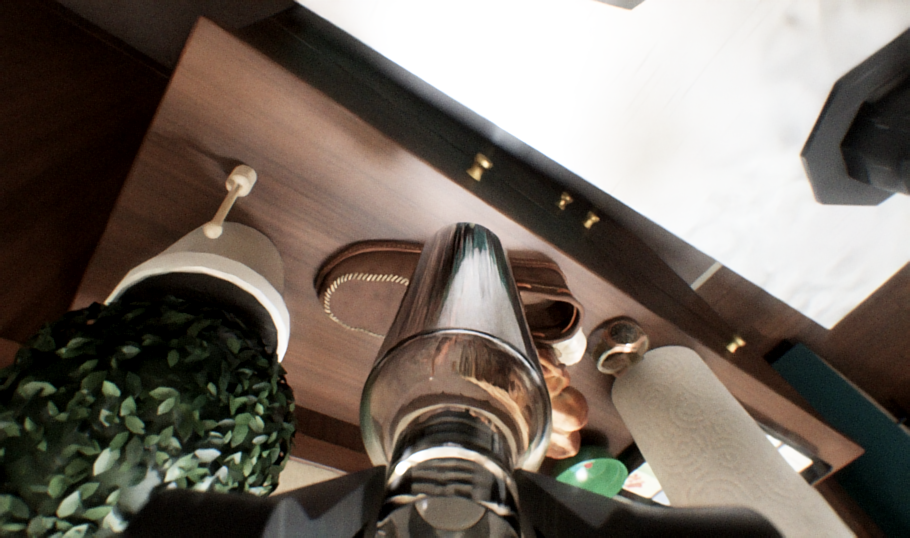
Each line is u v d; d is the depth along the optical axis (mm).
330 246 473
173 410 240
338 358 550
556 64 453
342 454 561
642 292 704
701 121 507
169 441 234
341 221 460
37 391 225
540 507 106
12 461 217
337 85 498
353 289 453
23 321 453
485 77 450
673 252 1604
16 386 241
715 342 778
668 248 1592
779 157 545
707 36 460
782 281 649
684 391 558
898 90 492
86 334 258
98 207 626
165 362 252
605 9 434
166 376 248
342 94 481
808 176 560
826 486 1039
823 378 1730
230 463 251
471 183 541
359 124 415
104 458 220
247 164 418
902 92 487
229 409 258
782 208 584
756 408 725
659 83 478
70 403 227
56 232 554
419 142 535
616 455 735
